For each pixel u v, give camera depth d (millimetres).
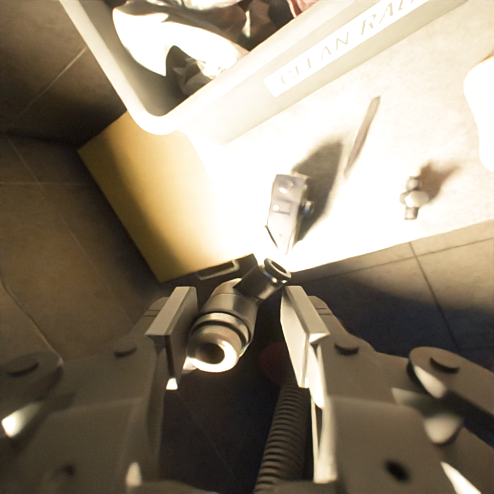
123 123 688
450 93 274
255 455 931
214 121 278
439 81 274
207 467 743
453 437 52
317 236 371
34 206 633
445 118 282
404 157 306
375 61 286
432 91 278
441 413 50
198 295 1032
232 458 835
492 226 998
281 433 535
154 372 59
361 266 1214
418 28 258
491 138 246
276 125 341
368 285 1233
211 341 75
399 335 1264
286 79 250
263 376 1192
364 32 224
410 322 1225
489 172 285
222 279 1237
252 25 269
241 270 1442
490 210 295
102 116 732
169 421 702
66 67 527
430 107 283
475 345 1162
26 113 611
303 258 390
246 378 1075
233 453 847
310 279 1322
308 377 68
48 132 712
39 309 553
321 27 178
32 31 432
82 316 622
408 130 296
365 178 327
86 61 530
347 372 50
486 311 1102
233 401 950
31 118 634
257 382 1131
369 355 56
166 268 806
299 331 72
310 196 356
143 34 229
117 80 238
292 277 1352
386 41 257
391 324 1259
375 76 290
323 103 315
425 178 306
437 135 289
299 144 339
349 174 331
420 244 1101
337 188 342
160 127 239
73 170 773
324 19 174
